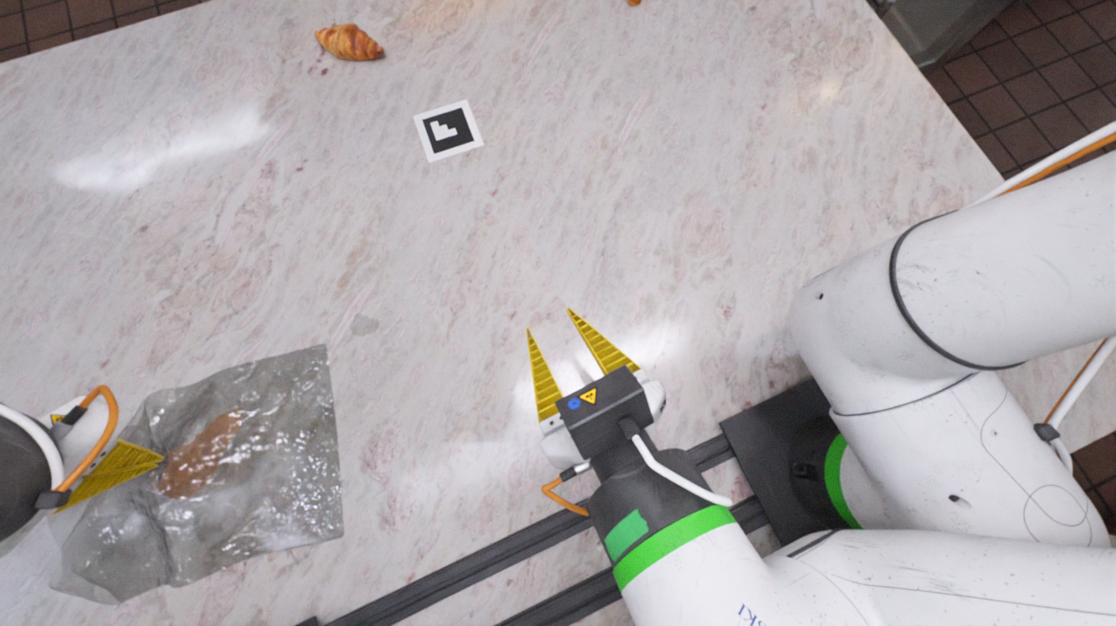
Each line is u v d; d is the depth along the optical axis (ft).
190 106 2.478
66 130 2.433
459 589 1.786
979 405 1.154
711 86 2.534
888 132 2.462
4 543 1.115
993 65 5.452
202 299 2.193
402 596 1.779
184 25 2.620
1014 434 1.139
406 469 1.995
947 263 0.960
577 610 1.771
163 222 2.297
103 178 2.360
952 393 1.166
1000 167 5.090
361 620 1.757
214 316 2.171
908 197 2.359
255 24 2.626
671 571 0.938
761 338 2.158
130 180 2.358
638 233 2.298
